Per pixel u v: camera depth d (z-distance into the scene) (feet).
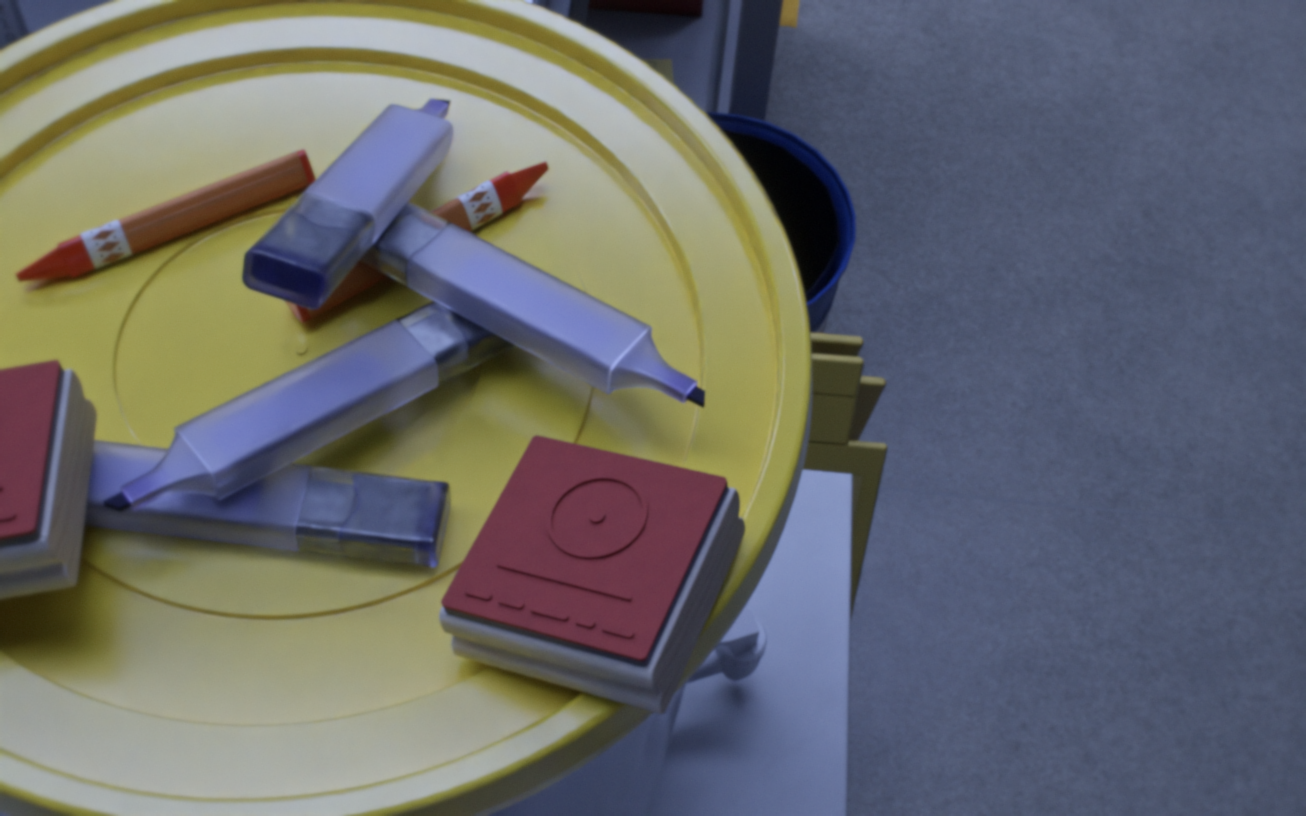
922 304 6.447
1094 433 6.150
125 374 1.670
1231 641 5.697
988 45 7.269
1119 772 5.409
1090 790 5.369
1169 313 6.484
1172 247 6.674
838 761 2.769
